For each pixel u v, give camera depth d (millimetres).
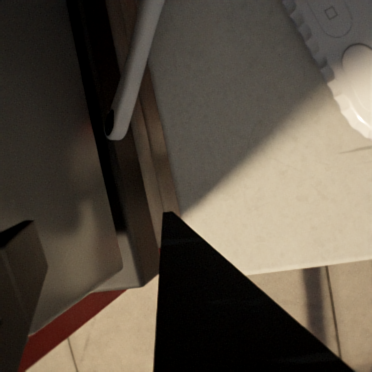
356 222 317
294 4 287
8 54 282
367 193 313
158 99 338
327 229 323
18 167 278
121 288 383
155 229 409
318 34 283
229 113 327
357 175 313
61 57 326
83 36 360
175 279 76
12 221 268
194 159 338
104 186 351
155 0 312
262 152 326
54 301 288
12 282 95
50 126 308
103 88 367
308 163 320
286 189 325
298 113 316
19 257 98
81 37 361
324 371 53
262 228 333
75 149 327
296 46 310
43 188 294
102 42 373
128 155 385
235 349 59
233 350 59
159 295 72
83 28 360
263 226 333
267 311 65
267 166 326
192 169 339
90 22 362
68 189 315
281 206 328
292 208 326
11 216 268
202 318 66
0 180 264
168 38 330
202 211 342
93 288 324
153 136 424
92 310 648
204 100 330
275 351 57
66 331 596
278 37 312
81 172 330
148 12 314
